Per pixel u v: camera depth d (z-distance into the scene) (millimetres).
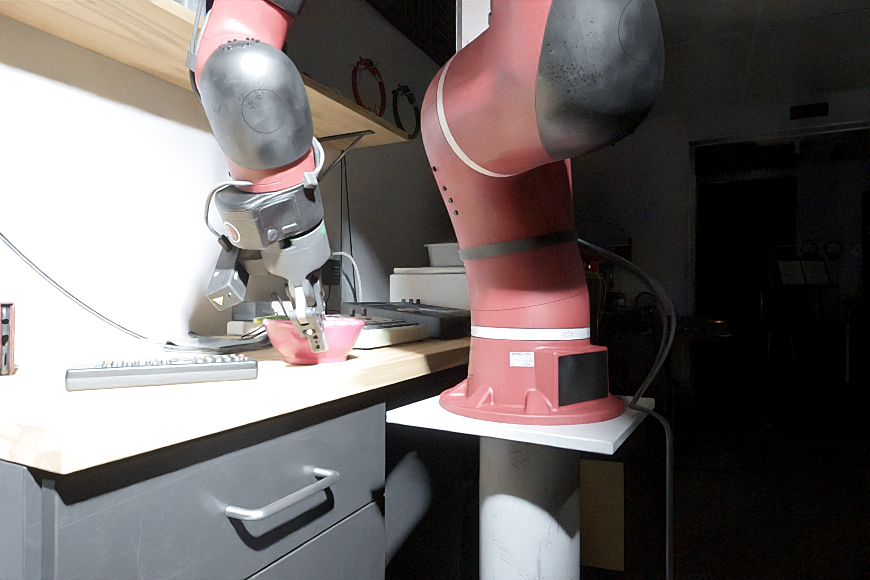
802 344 5312
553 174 603
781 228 5759
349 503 691
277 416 582
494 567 601
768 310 5803
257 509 506
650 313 4148
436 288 1502
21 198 863
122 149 1013
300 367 666
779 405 4319
